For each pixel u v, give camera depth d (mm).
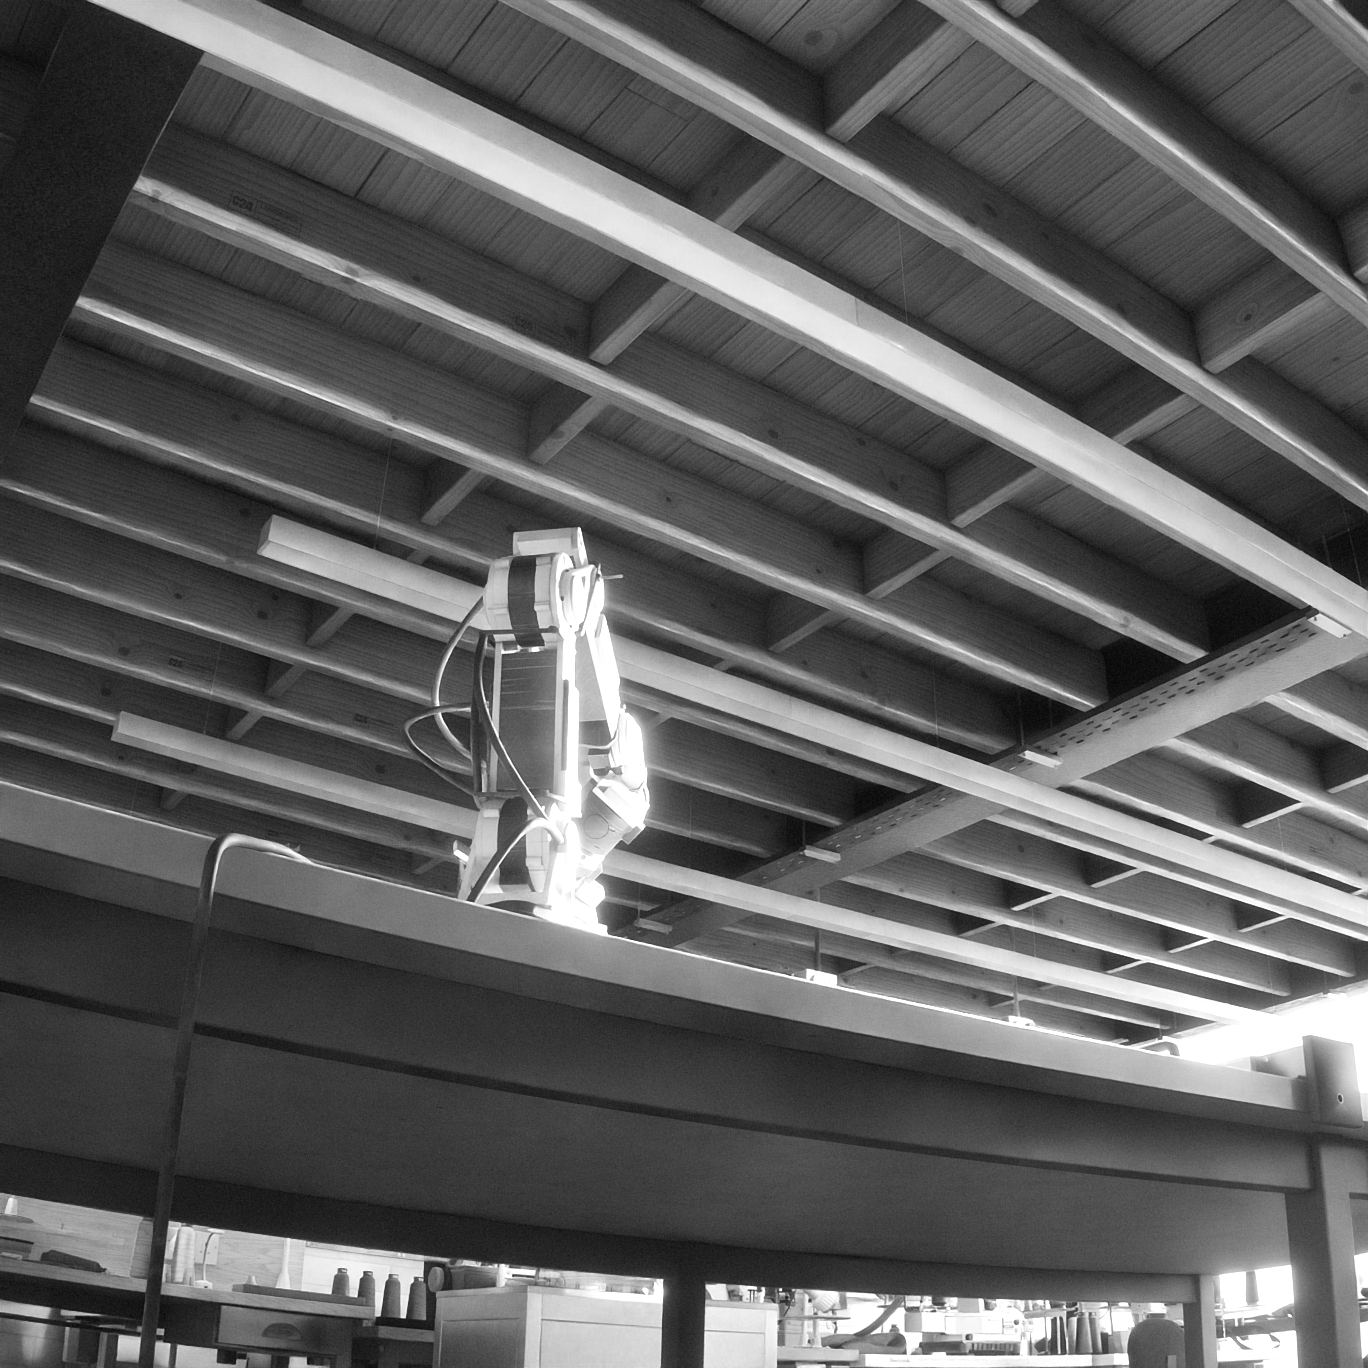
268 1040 864
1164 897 5948
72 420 3097
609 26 2202
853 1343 4516
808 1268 2371
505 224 2849
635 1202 1860
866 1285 2425
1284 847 5244
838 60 2468
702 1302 2222
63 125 2295
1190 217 2759
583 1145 1483
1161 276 2912
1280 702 4148
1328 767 4848
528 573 1309
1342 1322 1333
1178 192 2702
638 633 4296
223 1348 3498
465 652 4393
